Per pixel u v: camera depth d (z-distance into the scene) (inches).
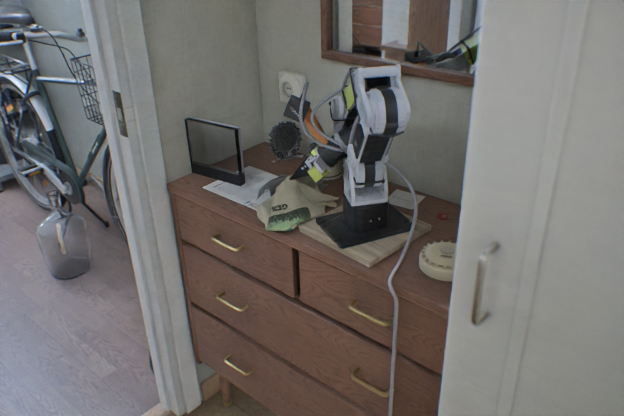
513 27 22.22
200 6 58.05
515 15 22.01
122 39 52.63
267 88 66.89
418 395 46.94
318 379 55.61
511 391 28.75
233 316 61.80
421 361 45.24
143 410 75.47
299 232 51.05
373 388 48.63
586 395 26.14
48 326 90.87
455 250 45.02
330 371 53.79
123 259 106.83
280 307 55.32
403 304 44.23
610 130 21.27
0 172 133.89
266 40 64.15
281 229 50.86
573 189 23.02
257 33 64.67
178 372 71.58
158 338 69.33
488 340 28.72
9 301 96.84
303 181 55.38
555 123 22.36
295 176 52.76
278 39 62.90
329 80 60.28
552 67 21.81
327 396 55.64
